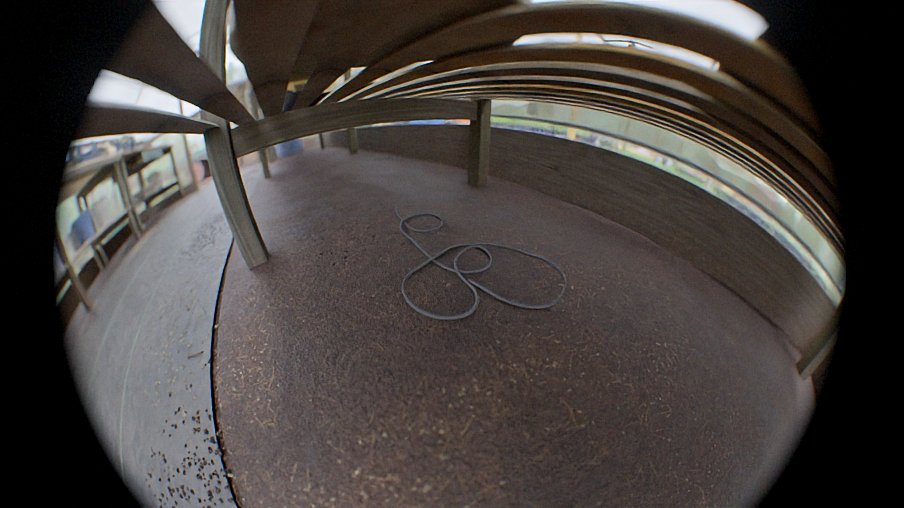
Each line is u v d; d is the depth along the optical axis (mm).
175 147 18402
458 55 164
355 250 399
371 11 63
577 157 555
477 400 188
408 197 626
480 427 165
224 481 61
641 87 119
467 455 143
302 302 285
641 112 224
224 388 150
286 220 528
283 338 230
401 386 199
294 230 475
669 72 65
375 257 381
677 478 63
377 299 299
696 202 322
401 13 72
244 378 170
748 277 218
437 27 105
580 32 69
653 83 101
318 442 138
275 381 180
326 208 581
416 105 451
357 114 377
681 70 54
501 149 750
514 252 397
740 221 221
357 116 379
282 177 1066
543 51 123
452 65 199
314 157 1629
